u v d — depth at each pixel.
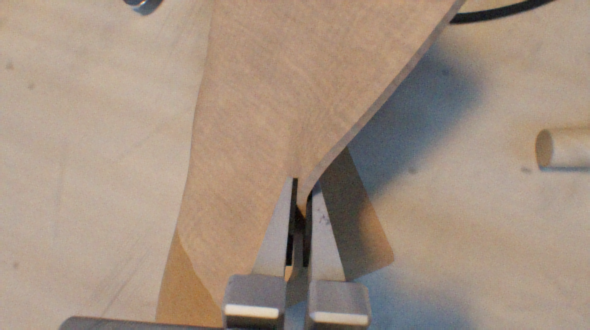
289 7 0.140
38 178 0.234
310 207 0.118
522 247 0.196
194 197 0.172
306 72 0.133
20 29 0.251
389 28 0.101
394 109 0.213
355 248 0.201
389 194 0.207
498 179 0.201
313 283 0.085
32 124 0.240
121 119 0.233
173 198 0.222
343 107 0.109
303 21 0.134
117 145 0.231
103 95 0.237
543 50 0.208
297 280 0.201
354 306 0.080
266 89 0.154
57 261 0.225
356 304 0.080
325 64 0.123
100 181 0.229
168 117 0.229
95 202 0.228
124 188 0.227
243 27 0.161
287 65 0.143
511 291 0.193
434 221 0.203
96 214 0.227
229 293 0.081
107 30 0.243
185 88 0.231
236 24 0.164
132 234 0.222
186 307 0.151
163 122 0.229
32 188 0.234
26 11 0.252
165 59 0.235
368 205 0.204
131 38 0.240
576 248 0.192
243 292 0.081
